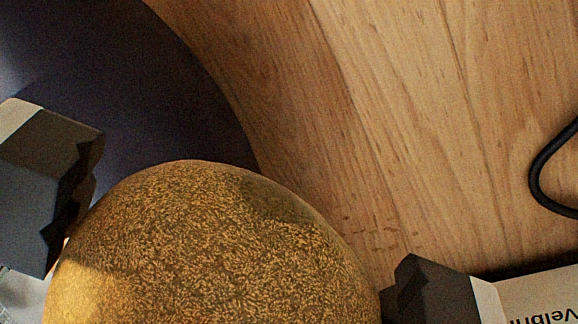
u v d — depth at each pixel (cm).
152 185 6.6
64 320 6.9
